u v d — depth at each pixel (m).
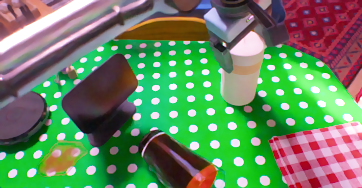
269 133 0.529
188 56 0.693
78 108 0.449
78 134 0.562
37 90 0.655
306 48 1.771
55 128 0.576
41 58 0.201
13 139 0.536
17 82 0.205
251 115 0.560
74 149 0.538
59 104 0.620
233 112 0.569
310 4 2.101
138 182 0.484
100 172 0.502
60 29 0.170
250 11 0.352
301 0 2.146
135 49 0.728
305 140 0.507
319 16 1.991
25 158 0.533
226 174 0.482
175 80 0.642
